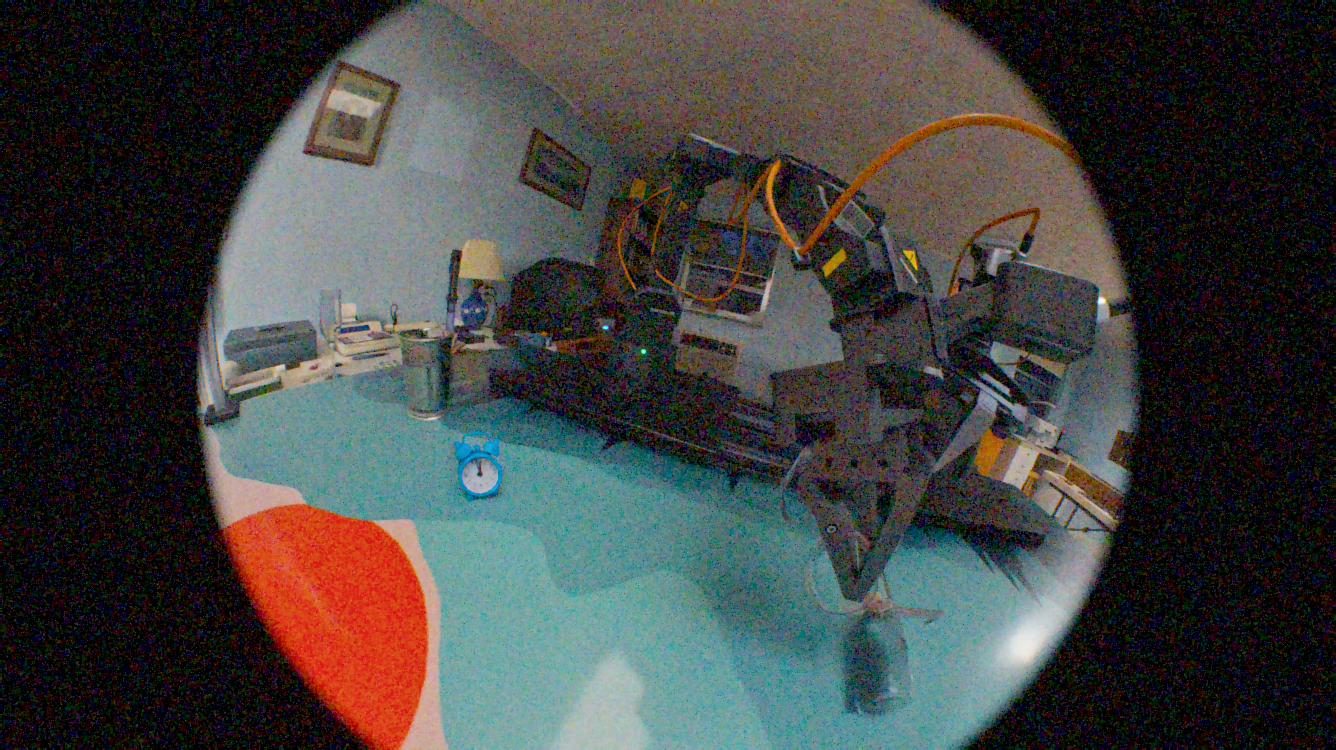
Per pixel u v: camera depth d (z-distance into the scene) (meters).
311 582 0.082
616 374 0.526
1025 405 0.137
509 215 1.386
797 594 0.201
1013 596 0.151
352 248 0.669
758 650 0.149
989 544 0.252
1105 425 1.034
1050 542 0.226
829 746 0.076
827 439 0.114
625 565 0.210
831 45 0.590
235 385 0.217
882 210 0.128
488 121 0.965
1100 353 1.178
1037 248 1.011
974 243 0.305
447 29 0.467
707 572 0.218
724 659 0.142
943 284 2.145
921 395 0.150
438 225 1.009
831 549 0.113
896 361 0.071
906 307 0.106
